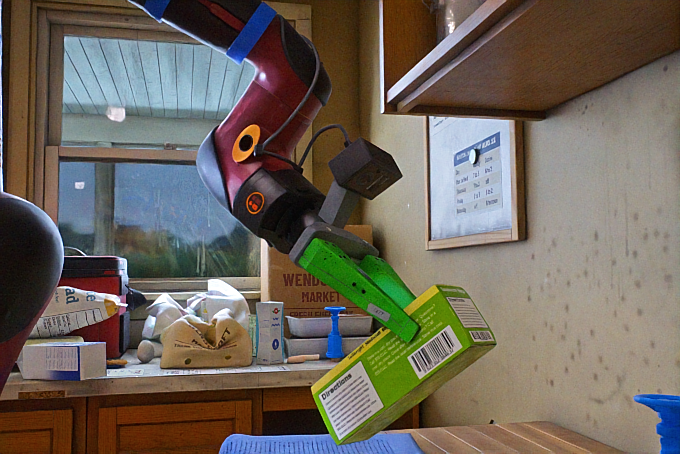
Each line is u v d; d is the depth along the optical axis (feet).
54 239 1.935
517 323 3.844
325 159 7.249
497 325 4.088
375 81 6.748
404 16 3.389
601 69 2.809
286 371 4.988
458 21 3.060
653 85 2.739
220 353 5.208
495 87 3.064
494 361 4.125
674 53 2.623
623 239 2.920
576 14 2.211
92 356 4.539
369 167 2.206
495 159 4.046
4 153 6.530
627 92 2.900
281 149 2.526
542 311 3.576
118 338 5.717
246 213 2.296
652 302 2.737
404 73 3.368
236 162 2.460
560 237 3.410
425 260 5.316
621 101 2.940
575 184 3.282
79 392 4.656
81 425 4.748
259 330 5.382
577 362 3.255
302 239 2.144
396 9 3.382
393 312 2.016
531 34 2.391
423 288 5.357
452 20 3.081
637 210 2.831
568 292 3.336
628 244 2.887
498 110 3.471
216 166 2.489
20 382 4.577
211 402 4.894
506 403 3.968
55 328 5.234
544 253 3.560
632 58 2.669
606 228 3.039
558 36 2.414
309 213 2.346
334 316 5.448
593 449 2.922
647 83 2.775
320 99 2.540
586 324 3.185
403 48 3.376
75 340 5.229
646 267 2.774
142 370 5.060
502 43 2.482
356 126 7.353
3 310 1.717
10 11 6.631
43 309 1.925
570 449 2.926
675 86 2.616
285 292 6.199
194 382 4.833
